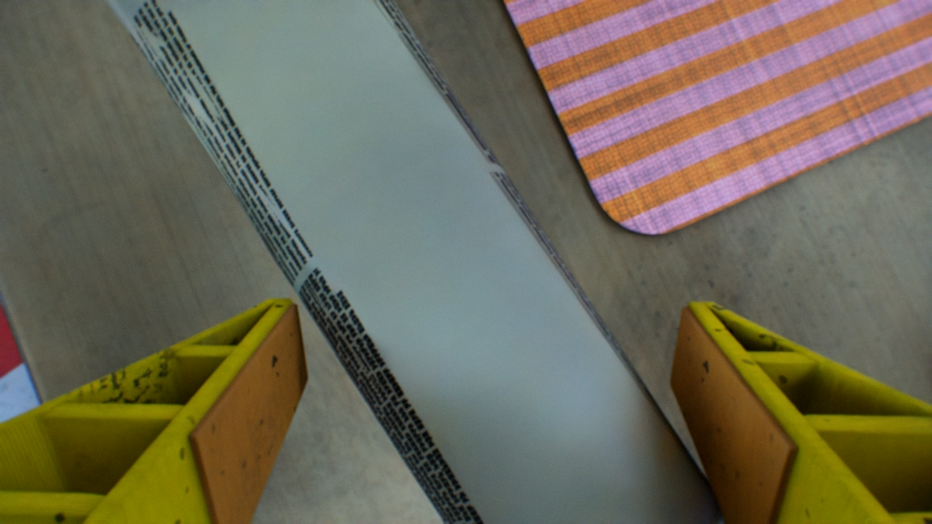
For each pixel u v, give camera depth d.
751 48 0.207
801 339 0.197
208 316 0.176
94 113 0.180
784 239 0.201
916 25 0.216
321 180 0.099
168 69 0.114
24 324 0.170
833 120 0.207
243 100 0.107
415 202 0.096
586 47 0.199
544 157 0.195
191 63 0.112
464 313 0.088
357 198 0.096
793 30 0.210
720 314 0.094
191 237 0.178
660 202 0.195
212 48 0.111
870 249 0.205
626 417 0.084
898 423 0.066
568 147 0.197
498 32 0.199
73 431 0.070
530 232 0.100
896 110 0.210
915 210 0.209
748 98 0.204
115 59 0.183
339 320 0.095
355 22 0.113
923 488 0.068
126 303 0.174
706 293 0.195
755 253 0.199
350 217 0.096
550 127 0.197
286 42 0.109
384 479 0.175
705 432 0.088
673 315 0.193
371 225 0.095
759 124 0.203
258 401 0.085
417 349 0.088
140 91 0.182
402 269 0.091
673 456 0.084
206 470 0.069
